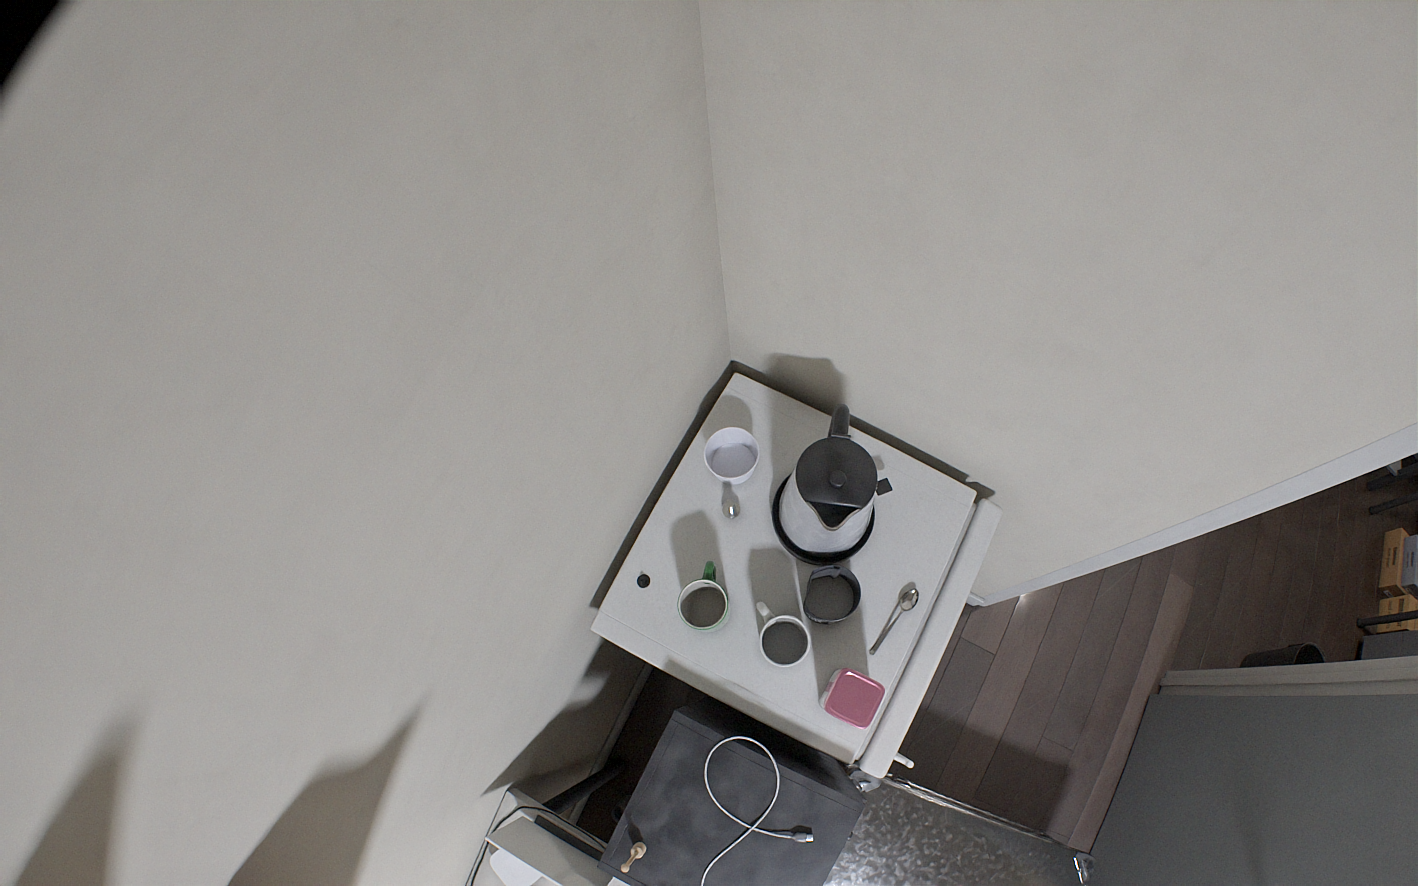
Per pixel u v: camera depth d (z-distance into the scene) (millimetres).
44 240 74
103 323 122
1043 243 507
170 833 237
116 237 109
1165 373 573
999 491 1077
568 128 363
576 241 467
